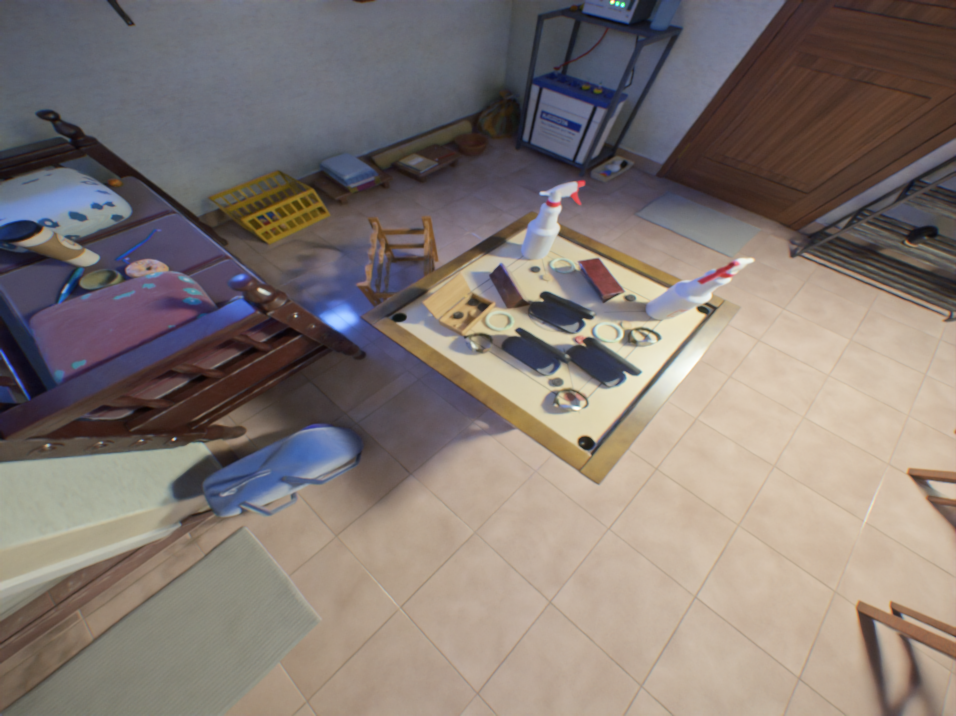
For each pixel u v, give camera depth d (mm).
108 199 867
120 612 793
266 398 1097
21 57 859
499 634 791
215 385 734
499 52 1836
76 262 807
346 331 1252
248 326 640
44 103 942
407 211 1655
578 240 895
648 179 1875
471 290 805
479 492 960
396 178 1808
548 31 1651
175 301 665
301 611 796
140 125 1110
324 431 808
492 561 870
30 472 547
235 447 1009
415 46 1505
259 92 1255
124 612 793
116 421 667
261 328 751
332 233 1549
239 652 756
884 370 1228
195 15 998
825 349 1271
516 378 678
